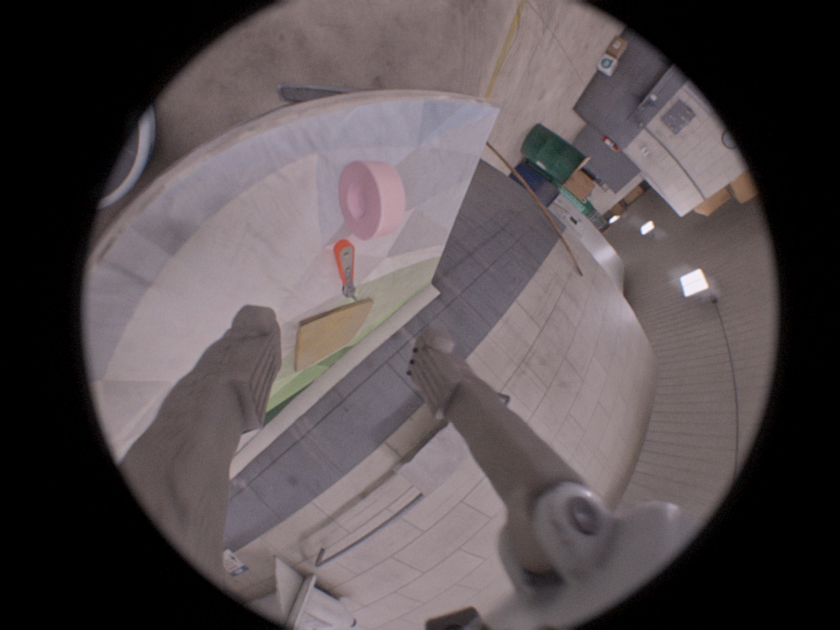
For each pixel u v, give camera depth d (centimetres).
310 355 31.4
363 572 26.8
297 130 6.6
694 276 122.7
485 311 72.6
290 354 27.5
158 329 5.4
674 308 169.0
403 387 57.4
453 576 30.4
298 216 12.1
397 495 43.9
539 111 126.6
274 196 9.1
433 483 39.8
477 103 12.8
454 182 25.2
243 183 6.5
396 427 52.6
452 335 66.6
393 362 59.5
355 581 23.7
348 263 21.2
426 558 34.0
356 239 20.6
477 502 46.5
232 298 11.4
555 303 82.6
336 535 32.8
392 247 28.7
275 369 5.5
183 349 8.3
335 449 46.0
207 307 9.3
